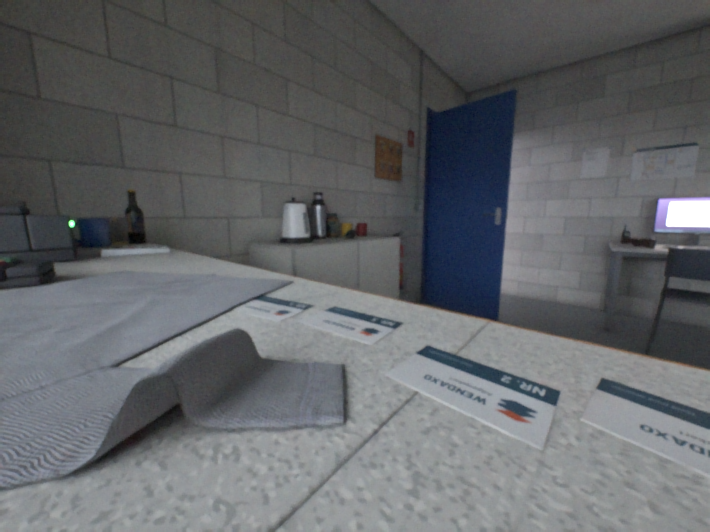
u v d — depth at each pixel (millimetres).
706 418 134
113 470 108
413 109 2657
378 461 113
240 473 107
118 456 115
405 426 132
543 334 234
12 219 547
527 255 3355
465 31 2383
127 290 363
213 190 1359
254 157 1501
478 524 89
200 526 89
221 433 127
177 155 1229
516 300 3310
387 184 2459
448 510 94
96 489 101
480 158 2571
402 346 213
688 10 2114
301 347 212
